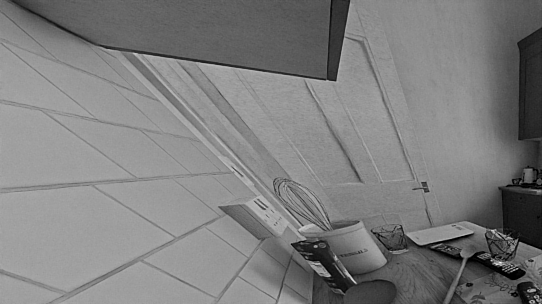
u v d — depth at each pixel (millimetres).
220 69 788
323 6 231
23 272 114
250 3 224
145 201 211
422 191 1504
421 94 1294
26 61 189
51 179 152
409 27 1099
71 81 219
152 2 220
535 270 493
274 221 402
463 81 1384
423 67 1225
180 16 241
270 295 304
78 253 140
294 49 315
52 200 145
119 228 173
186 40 286
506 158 1944
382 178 1322
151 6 225
